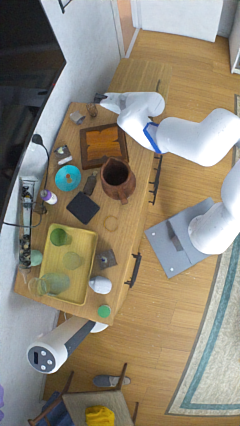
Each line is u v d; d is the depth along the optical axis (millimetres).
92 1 920
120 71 1350
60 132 1082
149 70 1330
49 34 515
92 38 1115
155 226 1738
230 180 442
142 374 1547
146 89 1302
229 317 1555
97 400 1122
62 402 1261
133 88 1313
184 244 1002
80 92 1219
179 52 2043
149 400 1488
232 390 1410
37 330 1348
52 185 1035
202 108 1890
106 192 910
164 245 1706
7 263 918
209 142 434
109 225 975
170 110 1915
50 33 517
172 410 1438
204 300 1611
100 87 1499
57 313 1656
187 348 1552
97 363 1600
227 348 1505
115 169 940
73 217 997
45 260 968
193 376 1491
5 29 355
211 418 1370
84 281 938
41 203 1025
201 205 1024
